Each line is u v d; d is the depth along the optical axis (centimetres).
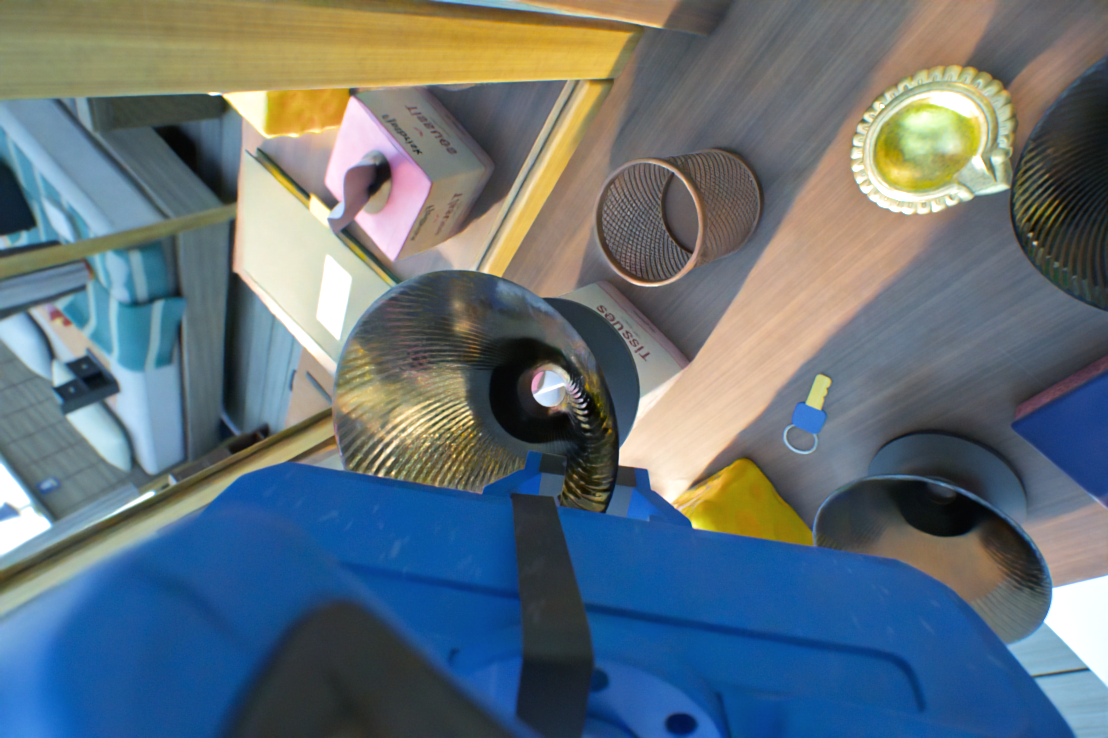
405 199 33.2
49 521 33.5
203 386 33.7
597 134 46.2
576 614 10.3
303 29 19.3
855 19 32.2
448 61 25.4
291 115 22.8
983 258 32.1
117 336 25.6
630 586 13.1
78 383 26.2
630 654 9.6
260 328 33.2
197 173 21.9
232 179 23.3
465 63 26.3
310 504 14.3
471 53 26.1
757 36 35.9
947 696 11.1
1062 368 31.5
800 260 39.0
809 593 13.6
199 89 18.4
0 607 35.7
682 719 10.2
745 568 14.2
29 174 17.6
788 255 39.4
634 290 49.3
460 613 11.9
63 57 15.1
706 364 47.0
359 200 30.3
